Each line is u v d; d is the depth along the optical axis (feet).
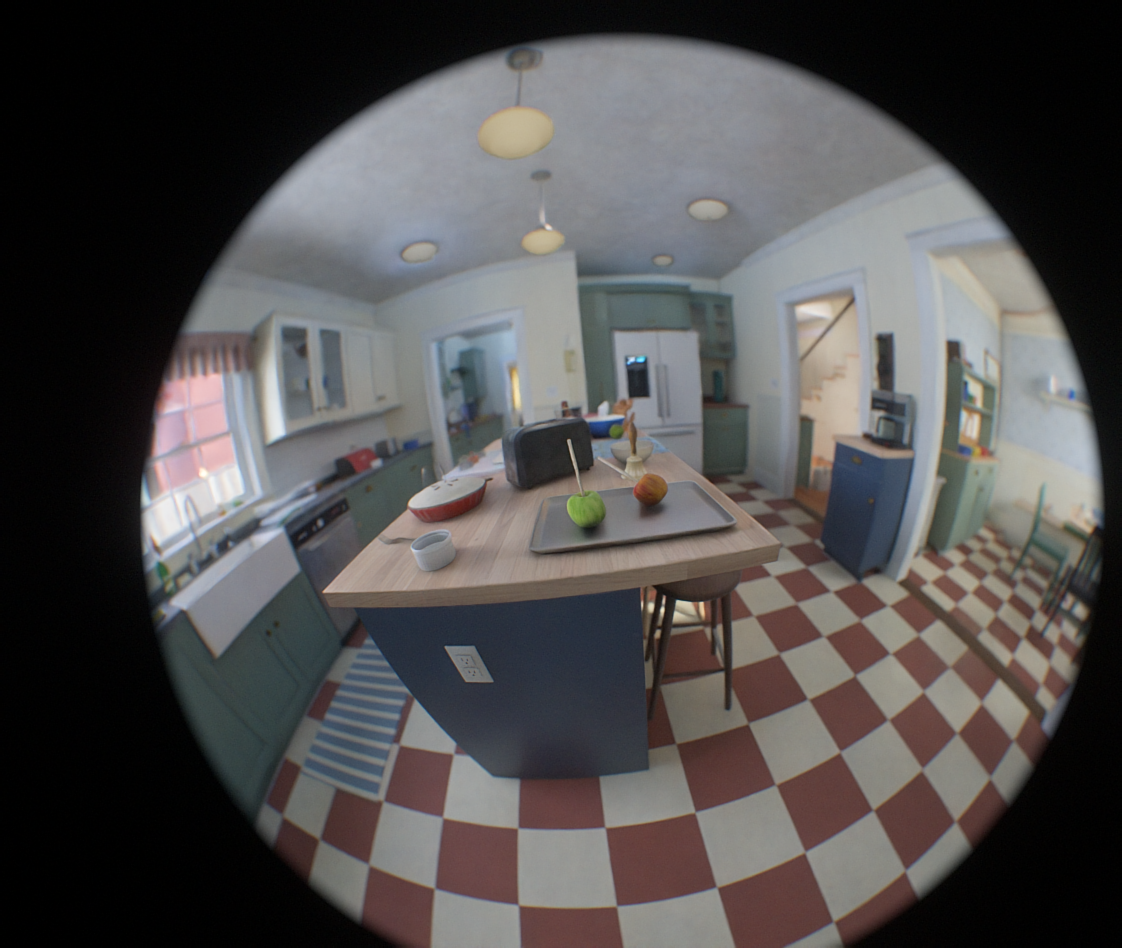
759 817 1.972
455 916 0.802
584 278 10.149
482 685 1.841
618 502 2.407
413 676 1.761
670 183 3.844
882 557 5.118
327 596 1.403
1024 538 3.930
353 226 2.462
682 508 2.207
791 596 5.407
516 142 1.216
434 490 2.464
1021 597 2.771
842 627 4.355
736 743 2.971
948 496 4.906
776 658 4.131
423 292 7.192
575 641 1.740
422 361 8.342
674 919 1.028
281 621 2.657
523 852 1.755
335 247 2.719
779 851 1.509
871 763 2.043
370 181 1.590
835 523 5.842
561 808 2.342
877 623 4.169
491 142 1.142
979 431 5.011
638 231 6.354
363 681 3.659
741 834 1.834
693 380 10.091
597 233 6.346
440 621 1.575
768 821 1.893
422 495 2.409
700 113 1.602
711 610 3.865
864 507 4.857
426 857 1.379
